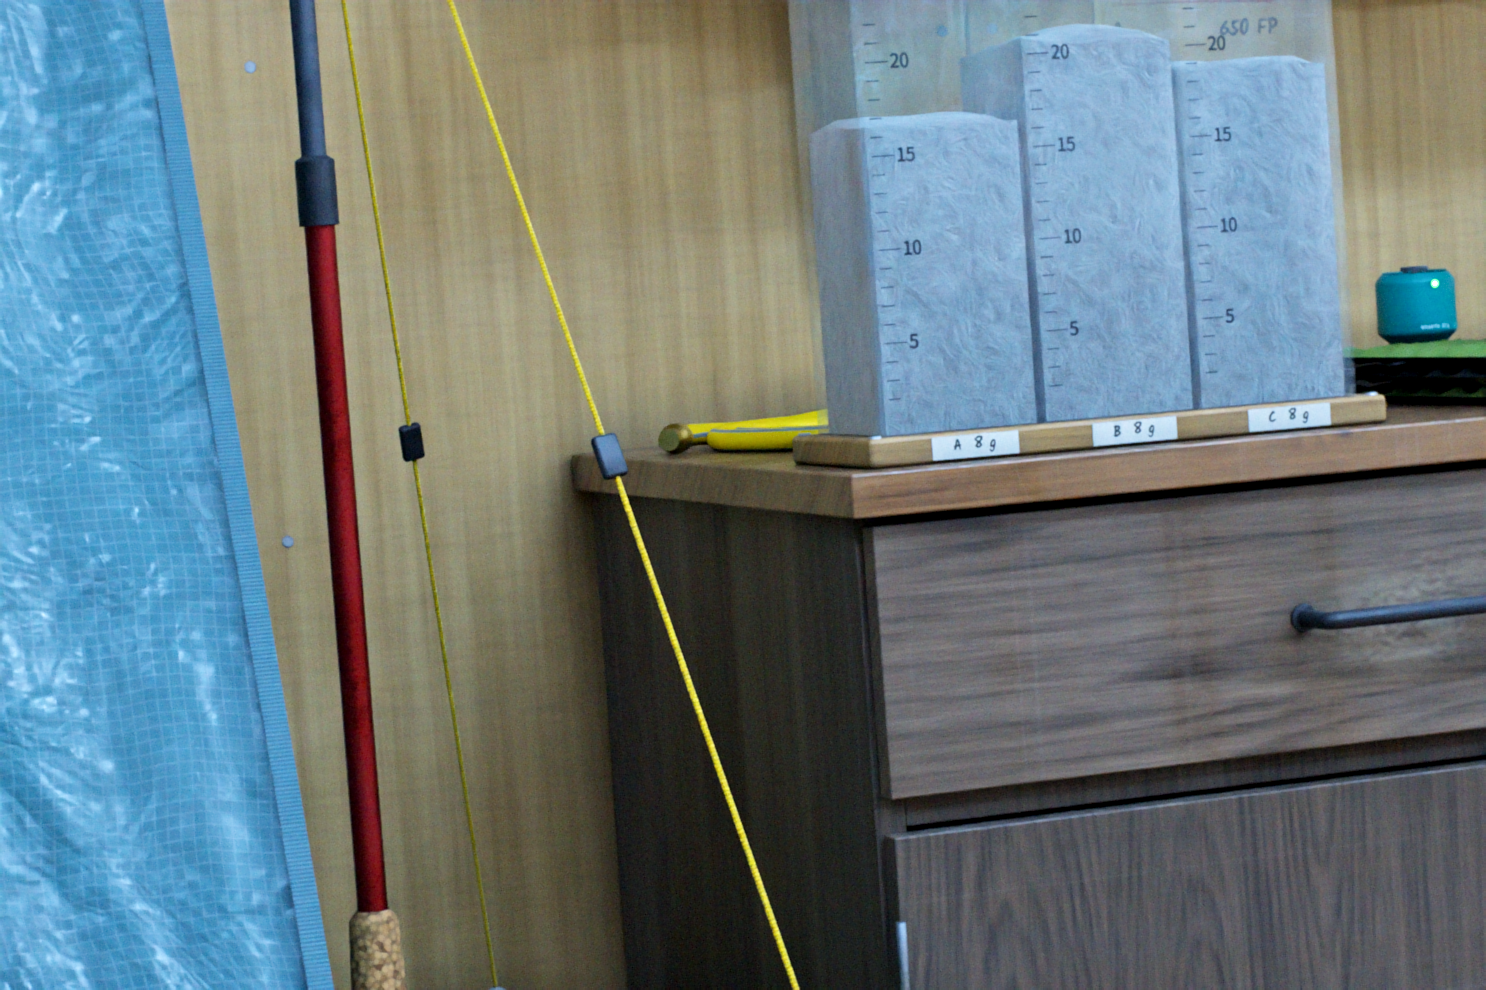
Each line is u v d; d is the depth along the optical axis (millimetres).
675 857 2401
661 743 2408
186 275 1812
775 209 2544
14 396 1777
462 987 2490
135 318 1809
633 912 2496
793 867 2193
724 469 2210
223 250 2425
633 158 2511
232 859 1711
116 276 1817
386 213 2459
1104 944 2089
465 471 2481
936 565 2050
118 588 1752
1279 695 2119
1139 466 2074
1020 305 2095
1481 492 2156
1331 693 2129
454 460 2478
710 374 2533
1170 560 2095
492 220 2482
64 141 1839
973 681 2059
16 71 1840
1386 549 2138
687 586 2332
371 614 2463
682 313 2525
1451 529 2151
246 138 2428
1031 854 2073
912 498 2031
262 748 1733
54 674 1729
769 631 2197
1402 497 2140
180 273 1813
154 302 1811
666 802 2409
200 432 1787
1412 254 2700
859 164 2075
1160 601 2093
